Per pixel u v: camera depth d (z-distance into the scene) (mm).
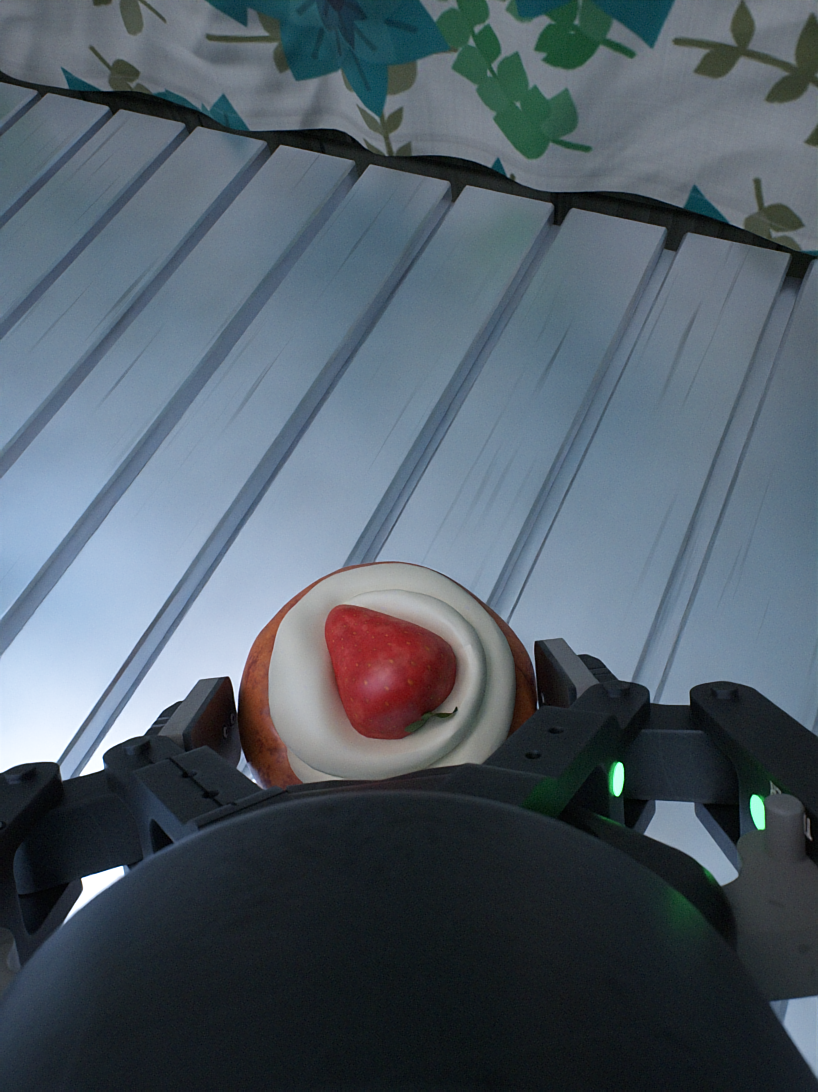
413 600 171
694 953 52
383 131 396
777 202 333
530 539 301
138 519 311
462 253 366
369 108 388
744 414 319
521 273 365
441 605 171
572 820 101
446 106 379
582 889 52
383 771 158
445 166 456
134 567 300
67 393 358
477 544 289
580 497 294
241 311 365
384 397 328
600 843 62
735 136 324
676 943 52
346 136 470
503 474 303
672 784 137
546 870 53
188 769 116
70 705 275
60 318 374
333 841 53
